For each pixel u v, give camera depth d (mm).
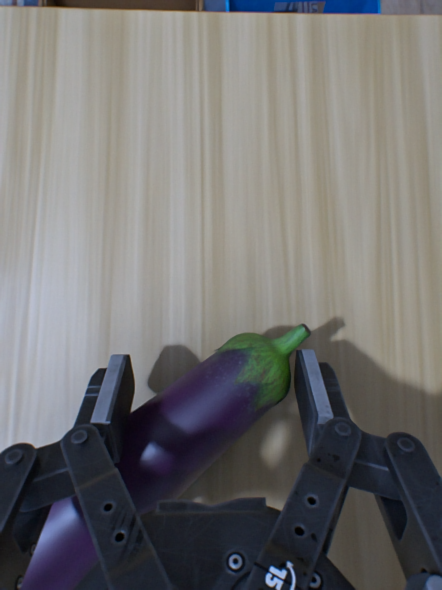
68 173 210
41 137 211
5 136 210
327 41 220
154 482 159
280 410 202
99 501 116
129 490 158
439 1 1027
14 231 206
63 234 207
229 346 171
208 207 210
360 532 198
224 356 169
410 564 122
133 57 216
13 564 121
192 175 211
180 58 217
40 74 214
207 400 162
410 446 133
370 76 219
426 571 116
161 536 114
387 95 218
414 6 1024
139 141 212
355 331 207
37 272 205
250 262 208
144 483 159
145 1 738
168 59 216
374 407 204
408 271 210
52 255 206
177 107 214
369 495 200
